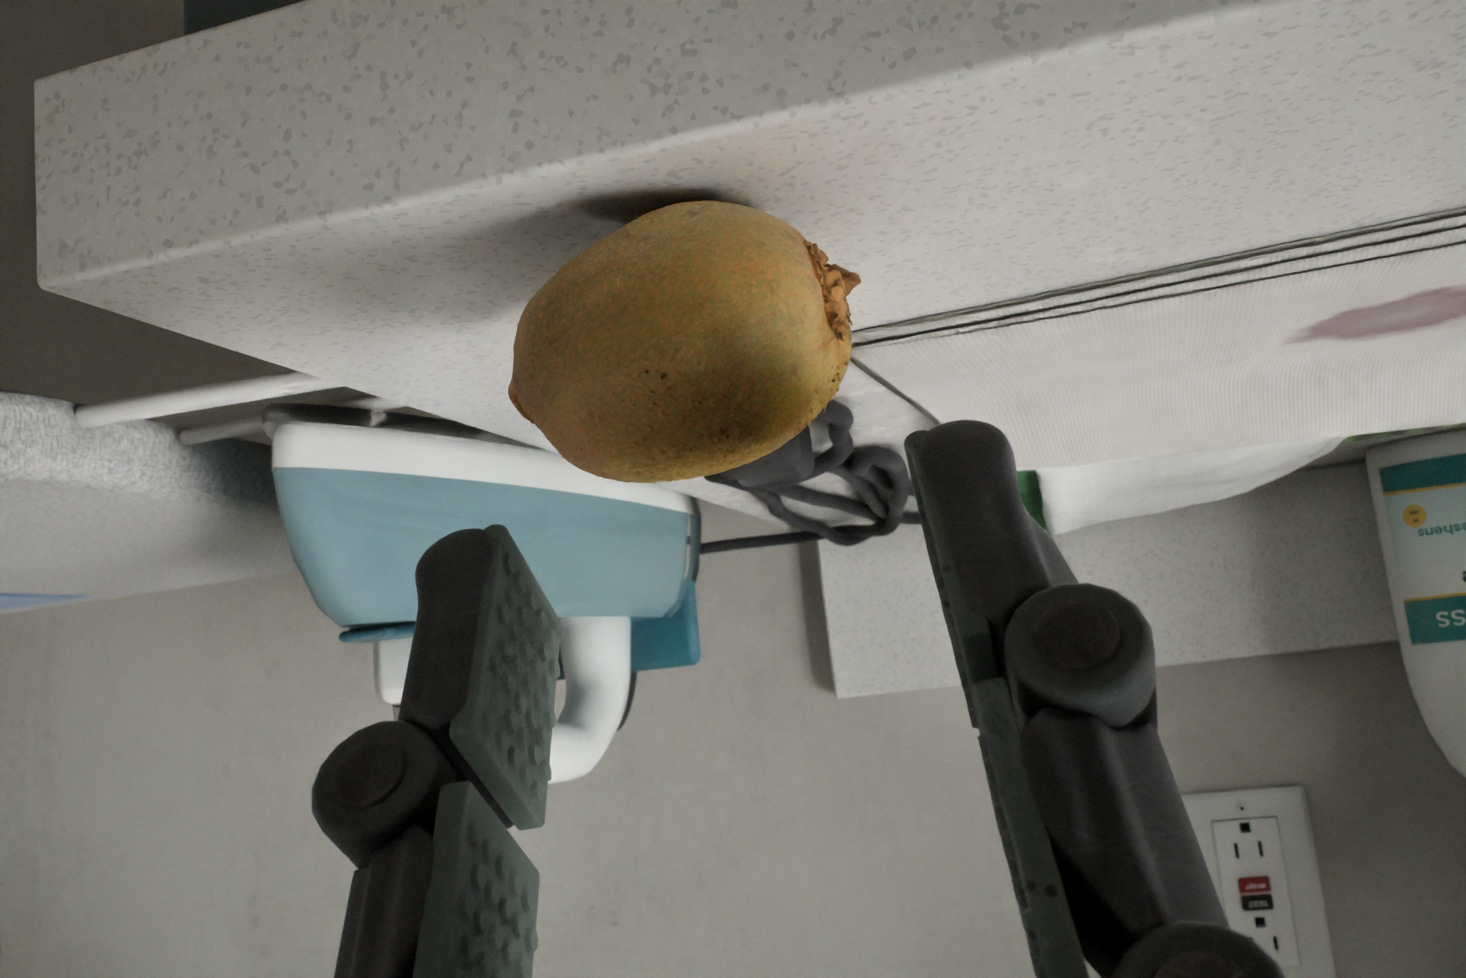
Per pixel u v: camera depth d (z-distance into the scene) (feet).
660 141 0.605
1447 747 2.013
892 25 0.579
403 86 0.647
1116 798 0.419
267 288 0.742
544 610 0.606
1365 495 2.313
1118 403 1.312
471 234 0.691
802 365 0.634
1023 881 0.405
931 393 1.204
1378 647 2.330
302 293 0.757
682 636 2.182
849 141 0.624
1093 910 0.410
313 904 2.863
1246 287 0.921
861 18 0.583
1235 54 0.576
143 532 1.807
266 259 0.695
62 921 3.043
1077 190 0.730
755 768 2.622
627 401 0.627
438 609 0.548
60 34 3.382
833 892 2.548
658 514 2.046
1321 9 0.541
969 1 0.570
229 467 1.651
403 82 0.648
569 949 2.685
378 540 1.474
